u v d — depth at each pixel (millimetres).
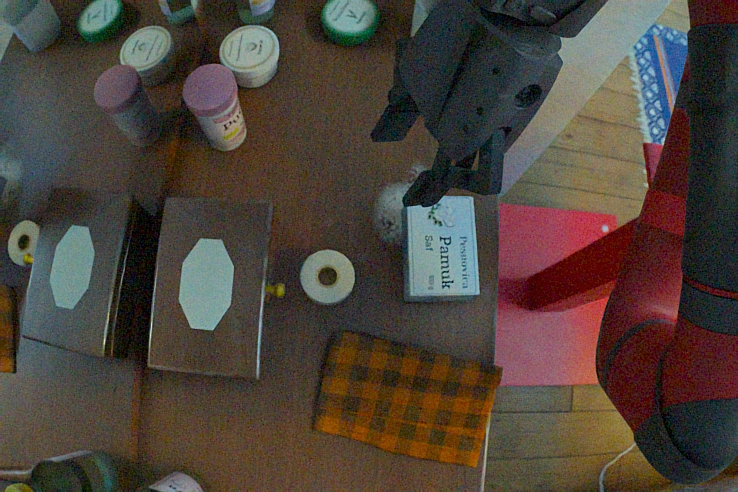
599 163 1564
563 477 1321
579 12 249
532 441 1342
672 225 443
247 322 501
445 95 329
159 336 490
